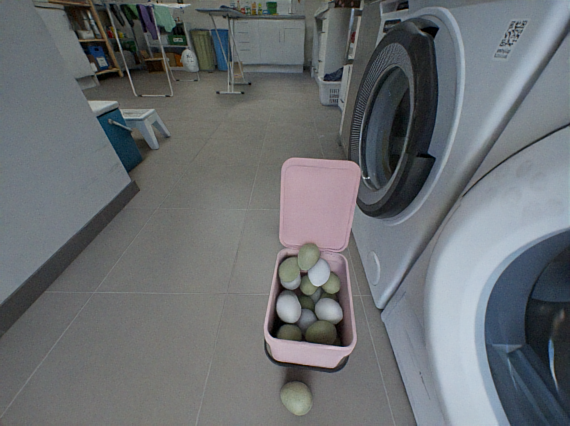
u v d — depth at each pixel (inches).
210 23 177.10
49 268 28.85
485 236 10.40
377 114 29.50
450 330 12.60
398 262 21.12
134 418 19.18
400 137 32.58
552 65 9.12
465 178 13.95
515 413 10.34
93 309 26.59
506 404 10.77
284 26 160.90
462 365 11.94
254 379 21.42
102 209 37.07
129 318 25.81
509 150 10.86
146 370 21.89
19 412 19.39
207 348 23.46
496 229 9.88
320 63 115.24
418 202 17.83
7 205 24.74
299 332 19.93
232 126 78.01
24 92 26.19
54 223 29.76
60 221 30.54
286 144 66.09
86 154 34.34
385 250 23.96
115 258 32.54
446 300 12.76
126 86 130.65
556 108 8.97
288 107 98.36
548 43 9.42
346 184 21.34
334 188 21.63
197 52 176.60
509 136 10.87
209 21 176.29
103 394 20.41
